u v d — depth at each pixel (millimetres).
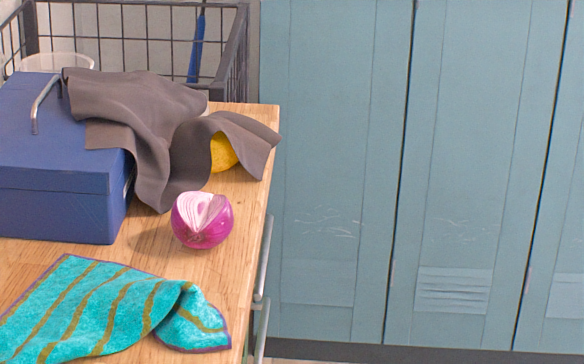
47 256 1066
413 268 2096
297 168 2034
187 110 1246
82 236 1083
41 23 2109
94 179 1048
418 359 2248
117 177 1085
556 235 2005
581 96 1862
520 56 1849
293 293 2169
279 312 2203
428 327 2157
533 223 2002
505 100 1894
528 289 2073
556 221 1990
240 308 971
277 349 2298
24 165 1060
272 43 1923
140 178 1149
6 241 1095
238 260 1053
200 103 1283
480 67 1873
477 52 1861
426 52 1878
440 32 1856
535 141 1920
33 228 1090
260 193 1190
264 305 1401
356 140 1985
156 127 1211
